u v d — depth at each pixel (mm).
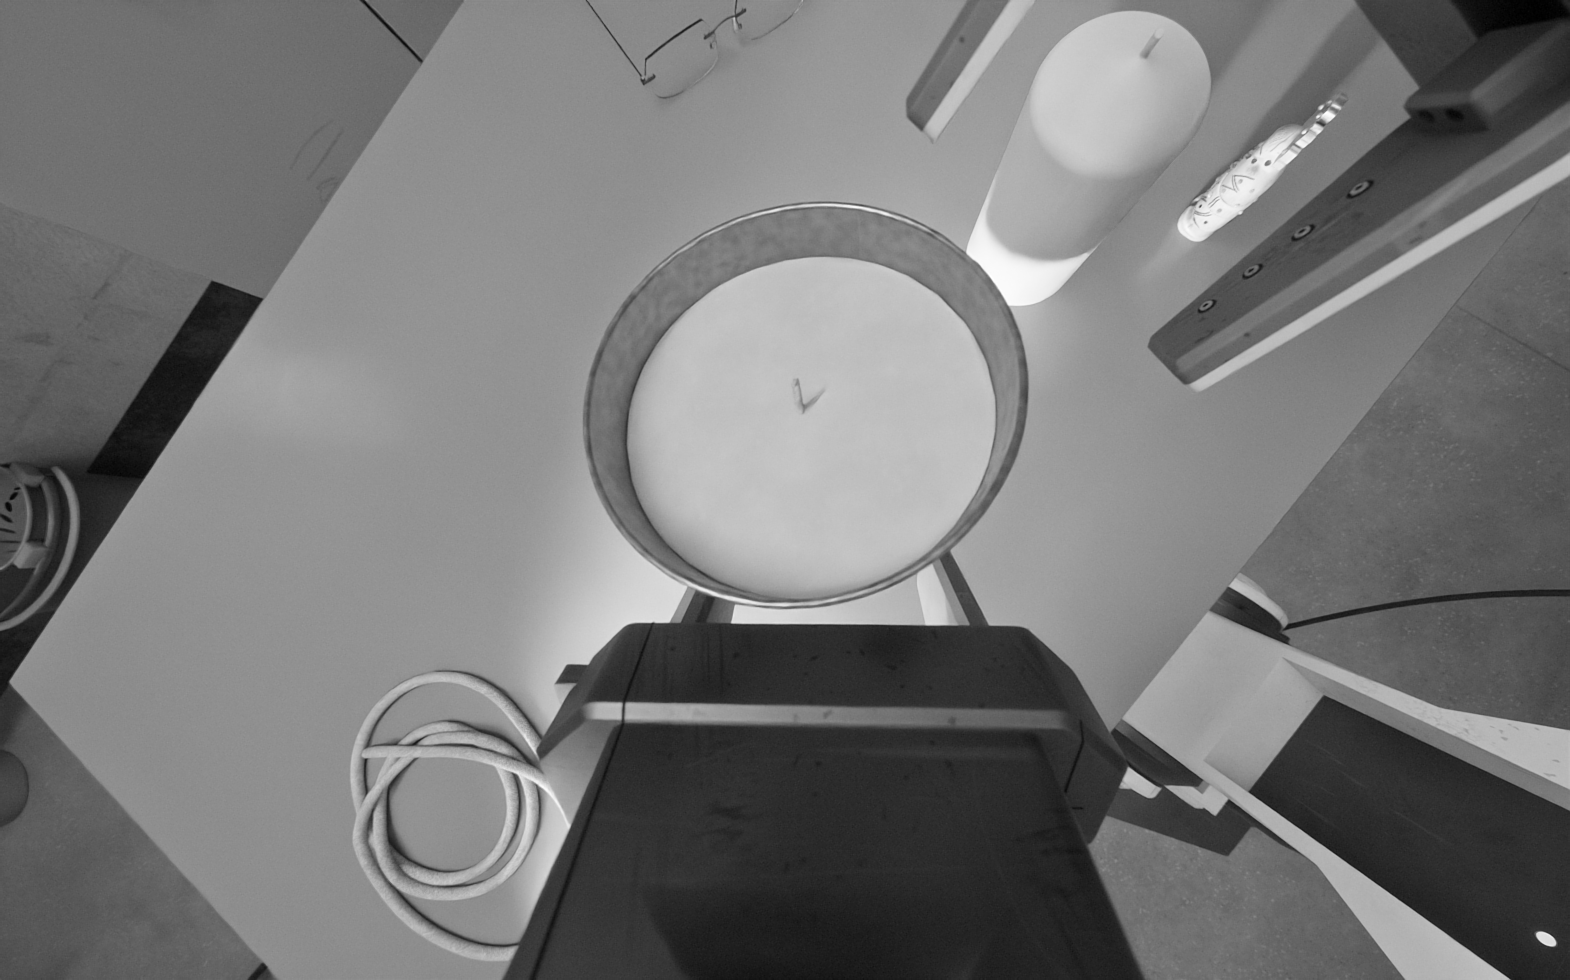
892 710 87
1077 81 189
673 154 350
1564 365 873
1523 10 77
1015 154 221
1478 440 885
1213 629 338
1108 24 191
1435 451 893
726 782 78
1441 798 258
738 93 346
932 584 150
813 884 65
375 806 352
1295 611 912
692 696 90
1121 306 308
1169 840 924
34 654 406
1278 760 317
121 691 393
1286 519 919
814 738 85
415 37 705
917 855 68
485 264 366
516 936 343
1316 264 88
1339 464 912
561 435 353
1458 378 893
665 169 351
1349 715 302
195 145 600
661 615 339
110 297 1021
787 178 339
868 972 55
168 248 634
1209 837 765
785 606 83
